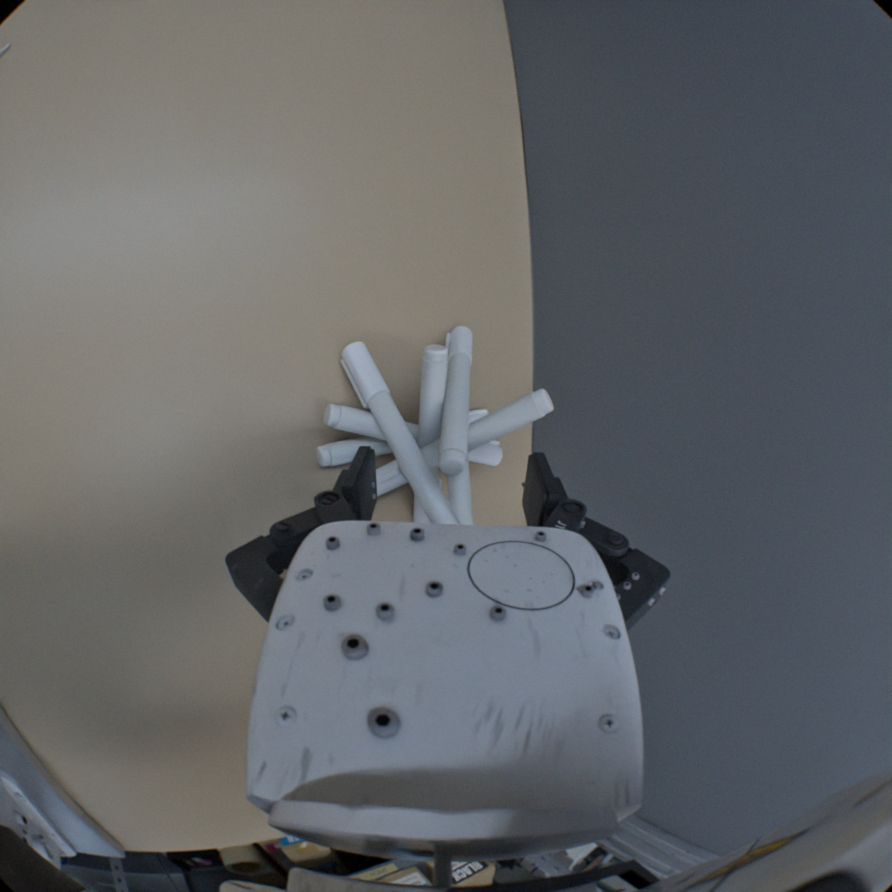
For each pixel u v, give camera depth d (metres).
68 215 0.122
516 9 0.255
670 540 0.255
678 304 0.231
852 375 0.135
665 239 0.227
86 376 0.156
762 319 0.182
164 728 0.191
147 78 0.114
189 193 0.171
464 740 0.061
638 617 0.120
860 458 0.135
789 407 0.175
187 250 0.180
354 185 0.233
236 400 0.216
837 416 0.147
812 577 0.162
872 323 0.116
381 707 0.067
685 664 0.239
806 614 0.162
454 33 0.243
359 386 0.238
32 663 0.125
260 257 0.209
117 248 0.152
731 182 0.171
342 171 0.226
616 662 0.080
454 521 0.221
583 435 0.316
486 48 0.268
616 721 0.065
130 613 0.182
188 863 0.430
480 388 0.321
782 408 0.180
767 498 0.192
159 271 0.173
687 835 0.194
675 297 0.232
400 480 0.248
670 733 0.241
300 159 0.207
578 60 0.229
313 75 0.190
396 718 0.063
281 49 0.166
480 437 0.222
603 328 0.287
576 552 0.119
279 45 0.163
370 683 0.073
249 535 0.230
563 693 0.072
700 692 0.224
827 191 0.113
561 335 0.322
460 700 0.070
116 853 0.108
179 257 0.179
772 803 0.135
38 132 0.072
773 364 0.181
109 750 0.156
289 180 0.207
